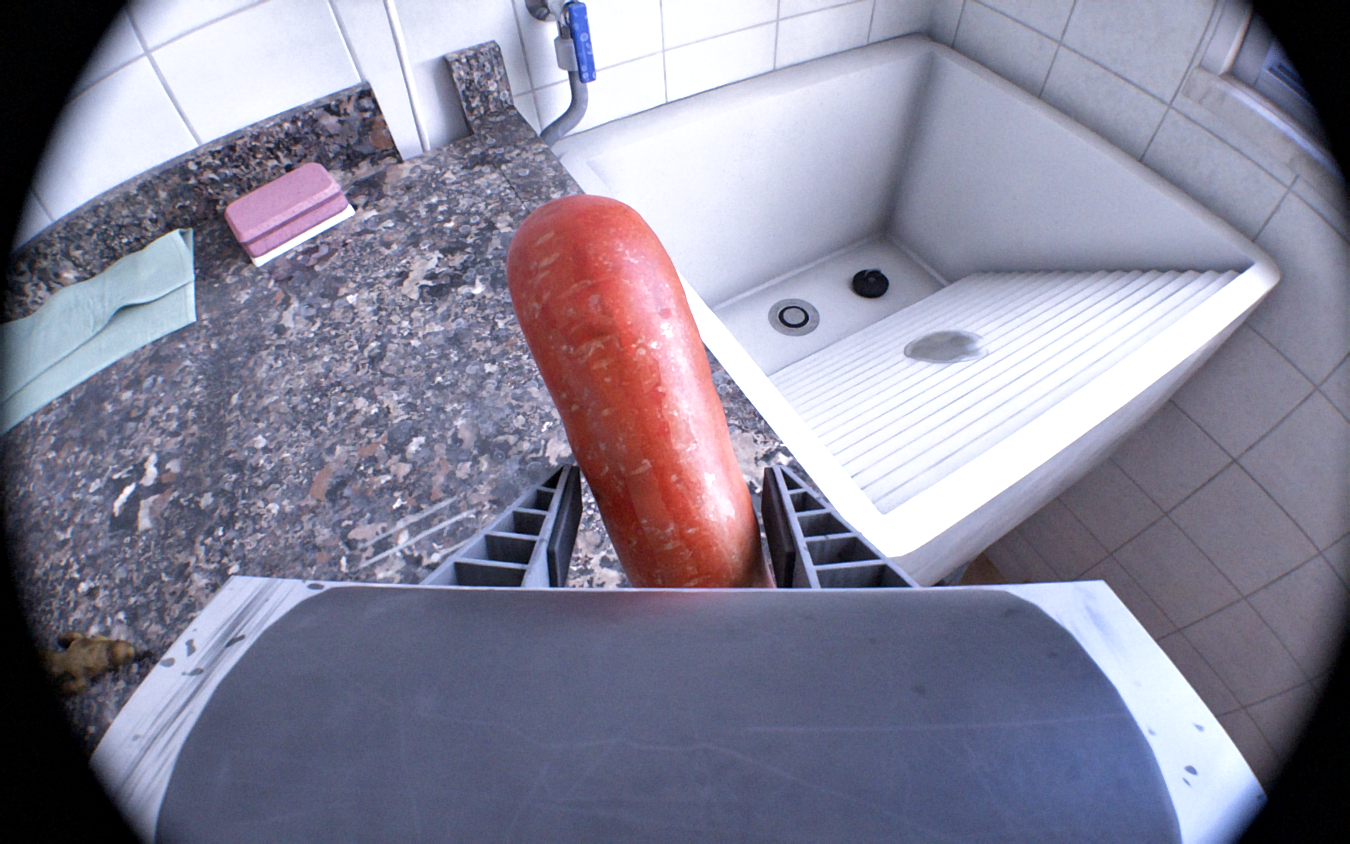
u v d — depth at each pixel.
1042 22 0.641
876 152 0.836
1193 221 0.554
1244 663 0.736
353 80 0.493
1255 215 0.530
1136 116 0.598
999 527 0.592
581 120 0.638
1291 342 0.545
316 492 0.337
